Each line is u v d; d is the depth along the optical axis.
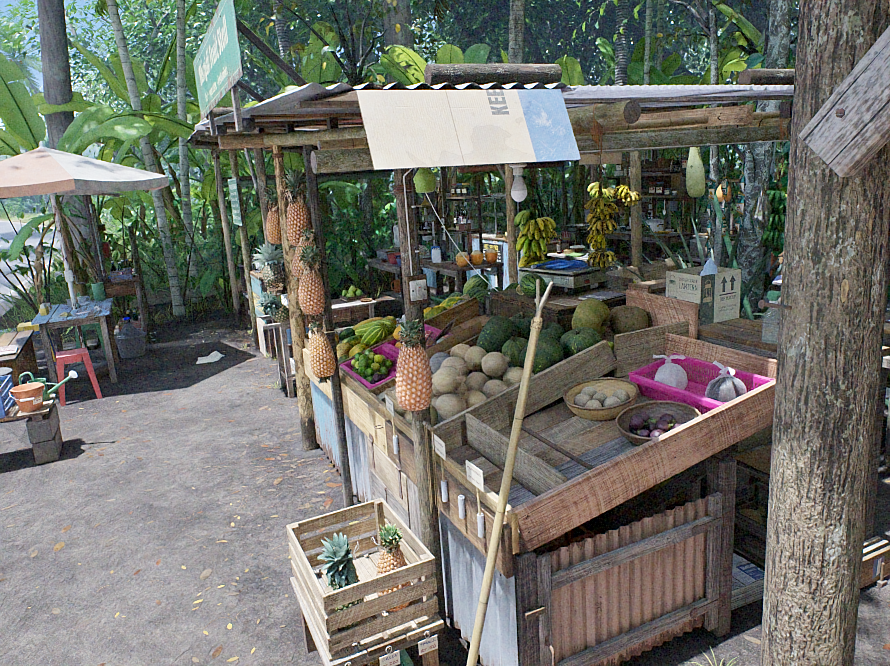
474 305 3.983
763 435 3.022
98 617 2.828
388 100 1.635
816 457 0.559
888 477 3.584
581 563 2.105
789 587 0.599
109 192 7.207
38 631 2.765
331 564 2.130
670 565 2.311
